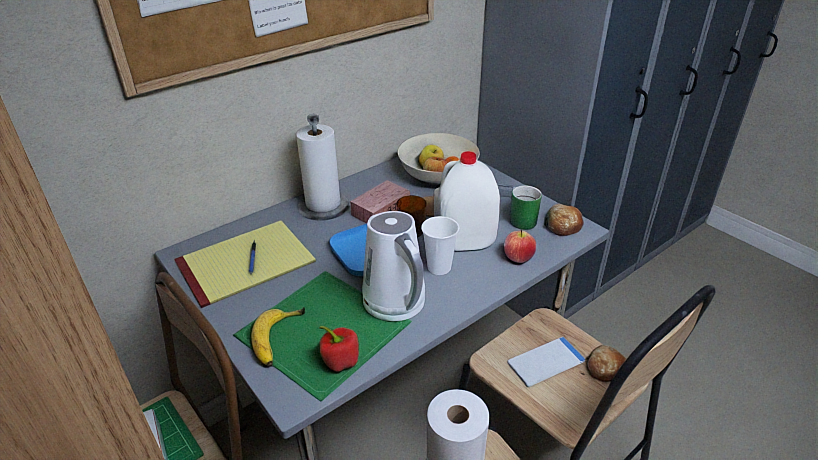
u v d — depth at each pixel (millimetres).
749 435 1882
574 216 1530
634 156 2020
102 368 392
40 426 380
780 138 2441
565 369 1535
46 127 1224
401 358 1206
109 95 1275
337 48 1590
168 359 1465
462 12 1816
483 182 1398
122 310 1542
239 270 1431
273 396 1130
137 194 1421
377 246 1208
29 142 1217
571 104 1737
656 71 1843
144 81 1293
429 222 1402
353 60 1641
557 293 1693
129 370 1645
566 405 1446
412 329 1273
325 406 1111
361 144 1805
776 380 2062
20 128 1194
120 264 1478
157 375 1716
